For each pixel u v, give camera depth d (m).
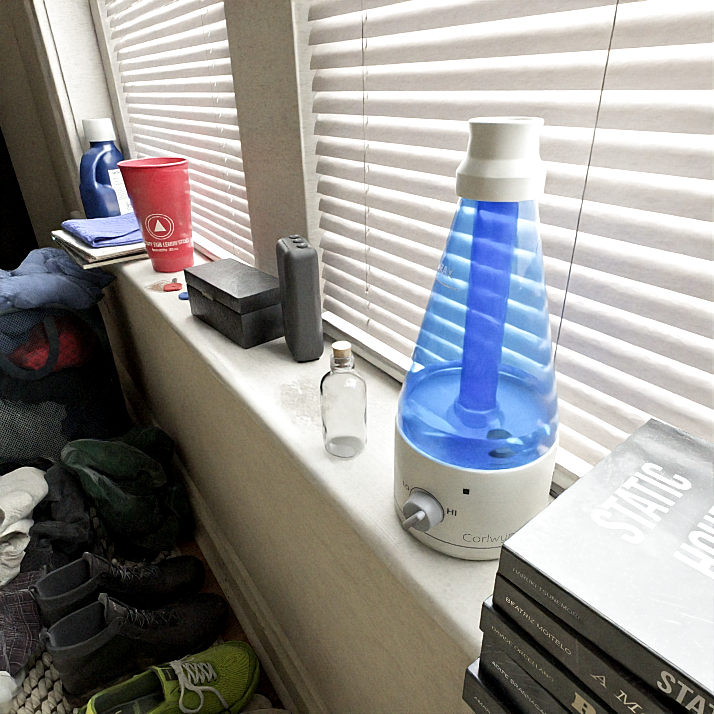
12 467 1.281
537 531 0.224
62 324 1.268
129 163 0.876
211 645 1.039
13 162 1.912
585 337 0.358
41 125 1.814
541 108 0.335
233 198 0.819
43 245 2.056
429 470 0.327
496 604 0.234
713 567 0.206
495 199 0.267
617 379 0.347
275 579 0.866
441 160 0.422
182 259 0.908
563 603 0.201
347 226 0.566
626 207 0.306
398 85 0.436
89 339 1.323
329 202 0.583
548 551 0.215
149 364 1.331
